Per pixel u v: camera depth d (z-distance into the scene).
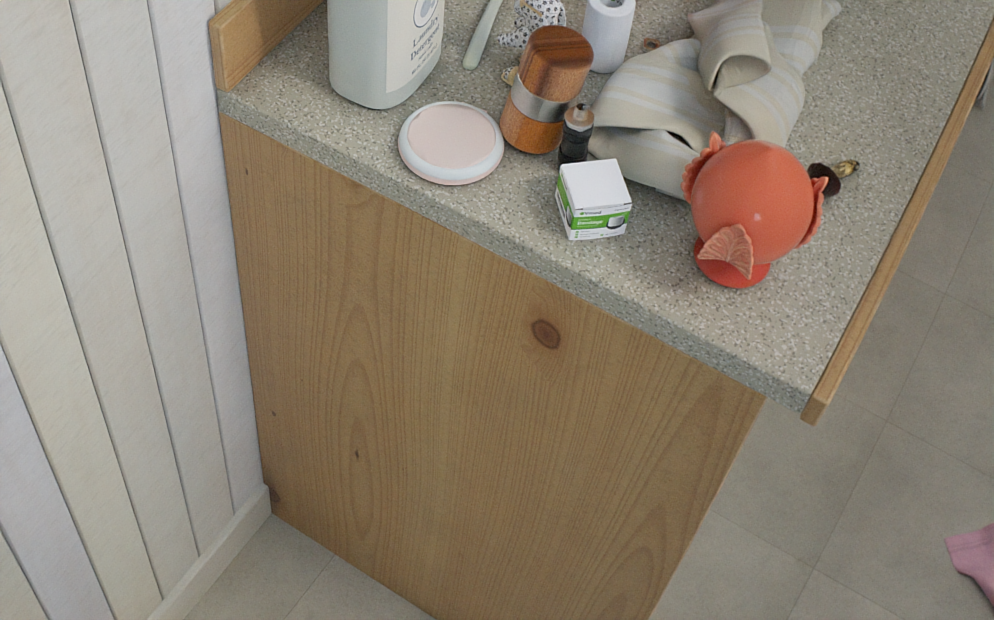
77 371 1.249
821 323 0.983
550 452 1.263
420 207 1.122
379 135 1.150
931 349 1.969
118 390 1.340
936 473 1.832
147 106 1.129
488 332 1.188
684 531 1.198
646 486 1.189
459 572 1.615
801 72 1.069
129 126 1.121
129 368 1.337
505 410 1.264
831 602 1.729
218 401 1.573
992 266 2.055
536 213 1.079
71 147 1.063
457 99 1.169
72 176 1.085
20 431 1.213
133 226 1.207
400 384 1.370
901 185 1.061
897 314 2.017
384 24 1.079
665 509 1.194
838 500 1.826
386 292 1.259
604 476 1.226
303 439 1.642
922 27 1.180
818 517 1.813
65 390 1.247
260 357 1.554
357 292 1.295
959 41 1.164
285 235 1.311
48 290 1.138
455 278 1.162
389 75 1.128
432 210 1.113
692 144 1.070
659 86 1.098
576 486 1.275
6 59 0.941
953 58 1.151
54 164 1.055
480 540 1.509
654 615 1.751
